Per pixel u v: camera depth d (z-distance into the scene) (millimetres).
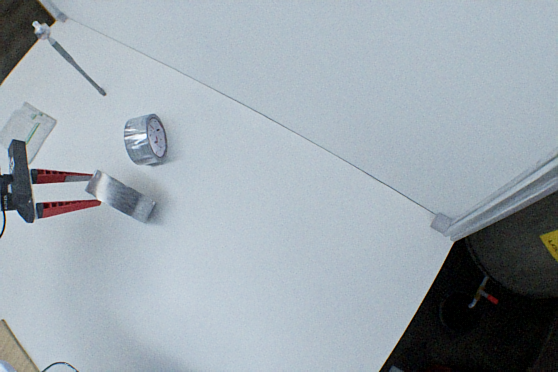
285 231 653
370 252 615
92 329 638
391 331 561
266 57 514
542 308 1187
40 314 666
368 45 351
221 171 716
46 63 955
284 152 709
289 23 402
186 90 805
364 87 426
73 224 730
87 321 646
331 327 580
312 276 616
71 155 799
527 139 302
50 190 775
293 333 586
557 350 994
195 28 564
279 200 675
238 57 570
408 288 582
